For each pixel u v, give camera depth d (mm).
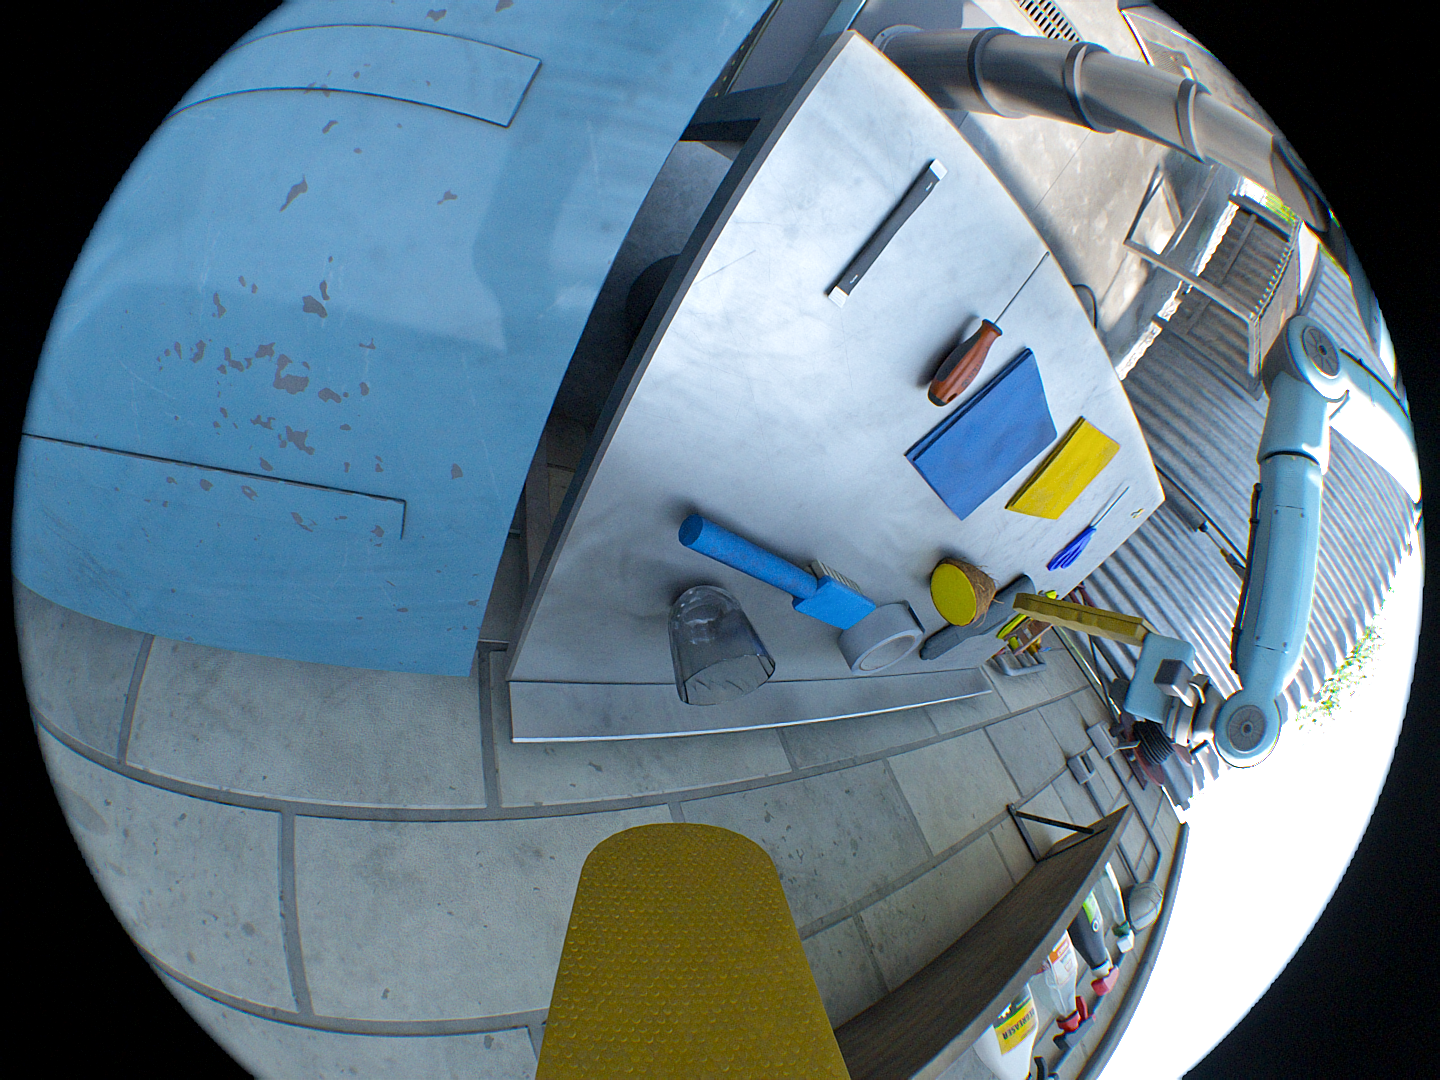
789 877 488
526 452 231
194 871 175
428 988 241
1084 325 325
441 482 226
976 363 297
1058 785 931
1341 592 747
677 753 546
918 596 606
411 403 190
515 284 169
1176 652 314
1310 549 199
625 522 348
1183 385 1424
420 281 153
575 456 892
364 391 176
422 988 238
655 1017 111
